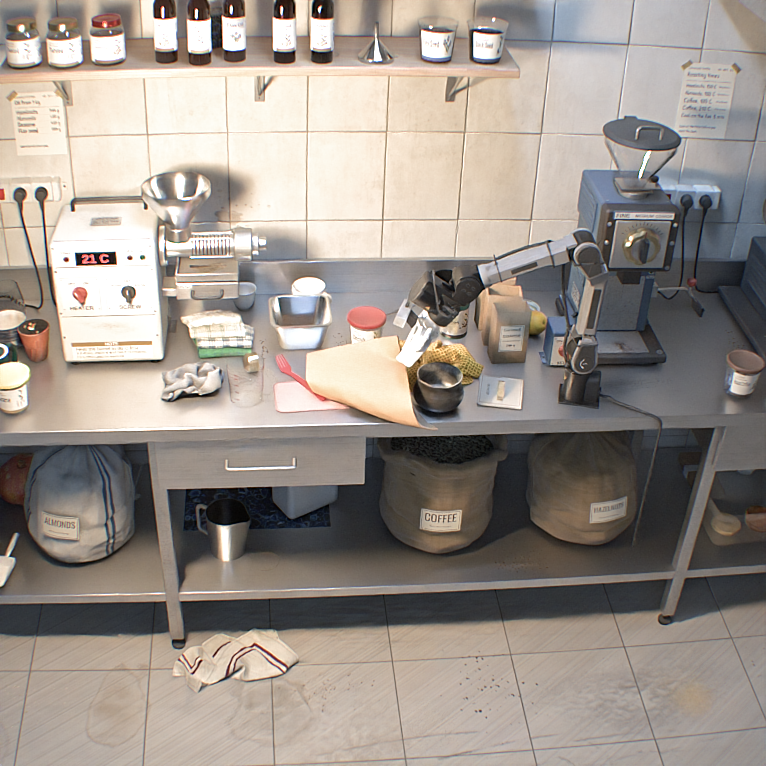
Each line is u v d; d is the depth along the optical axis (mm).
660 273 3102
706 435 2836
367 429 2567
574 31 2678
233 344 2742
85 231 2544
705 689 2961
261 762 2716
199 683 2882
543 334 2910
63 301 2575
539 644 3084
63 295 2566
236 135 2756
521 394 2669
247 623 3102
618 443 2987
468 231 2987
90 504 2820
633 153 2894
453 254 3024
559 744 2799
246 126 2745
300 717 2839
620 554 3079
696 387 2741
